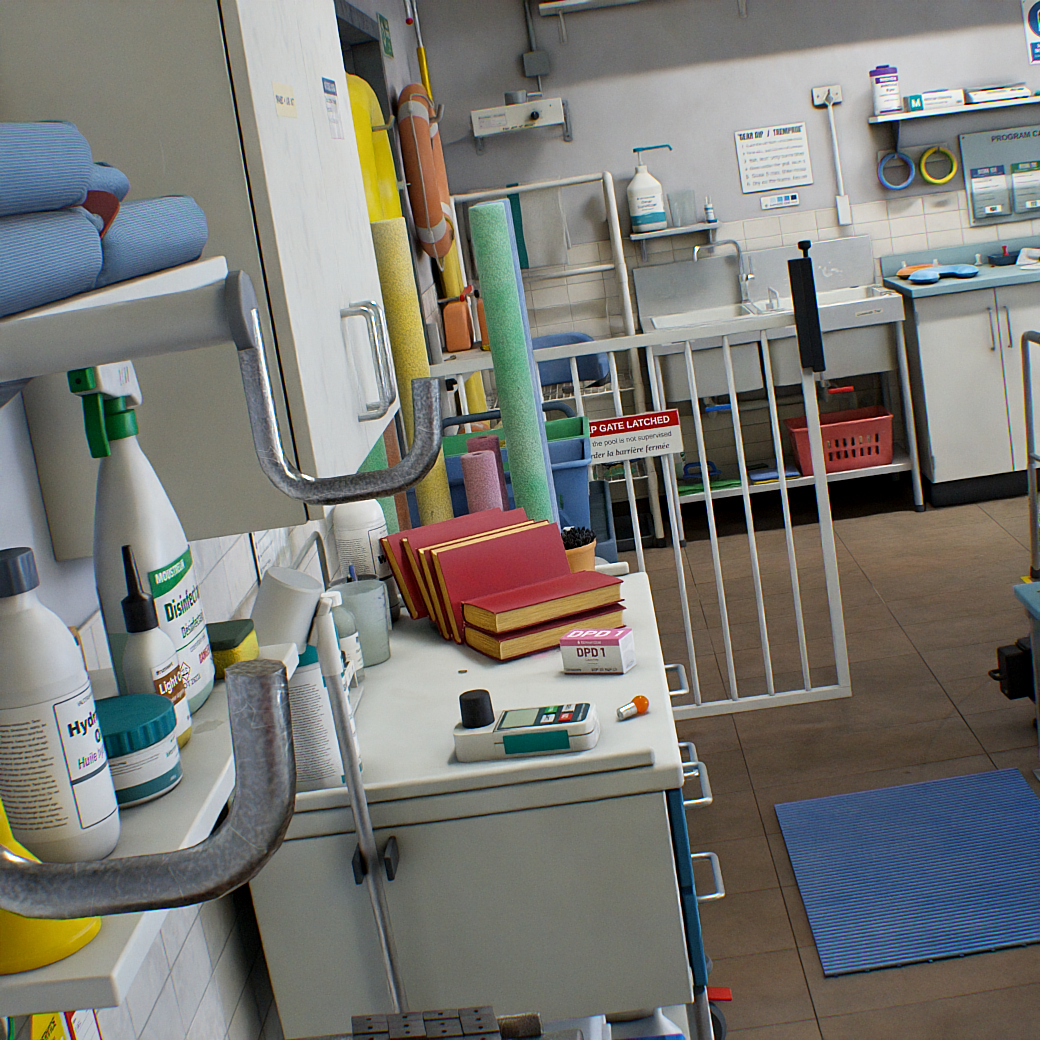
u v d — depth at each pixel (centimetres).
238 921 212.5
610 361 446.3
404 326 318.6
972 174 713.2
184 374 161.5
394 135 539.6
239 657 137.1
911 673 493.9
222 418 162.2
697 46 707.7
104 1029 156.1
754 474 698.7
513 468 314.9
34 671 97.6
